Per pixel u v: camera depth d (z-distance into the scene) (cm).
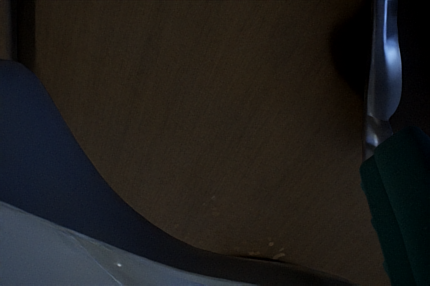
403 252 6.6
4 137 9.1
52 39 26.6
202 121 29.8
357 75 25.7
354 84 26.1
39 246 14.7
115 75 28.0
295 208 35.0
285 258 40.3
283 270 8.8
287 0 23.0
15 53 26.9
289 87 26.9
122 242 9.0
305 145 30.1
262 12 23.7
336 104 27.4
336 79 26.1
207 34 25.1
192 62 26.6
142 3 24.2
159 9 24.3
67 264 15.1
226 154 31.7
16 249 14.9
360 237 36.7
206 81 27.4
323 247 38.3
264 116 28.8
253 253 40.2
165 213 37.7
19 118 9.3
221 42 25.3
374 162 8.2
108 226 9.1
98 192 9.4
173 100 28.8
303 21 23.7
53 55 27.4
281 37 24.6
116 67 27.5
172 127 30.5
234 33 24.8
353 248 37.9
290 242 38.4
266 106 28.2
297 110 28.1
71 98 29.8
